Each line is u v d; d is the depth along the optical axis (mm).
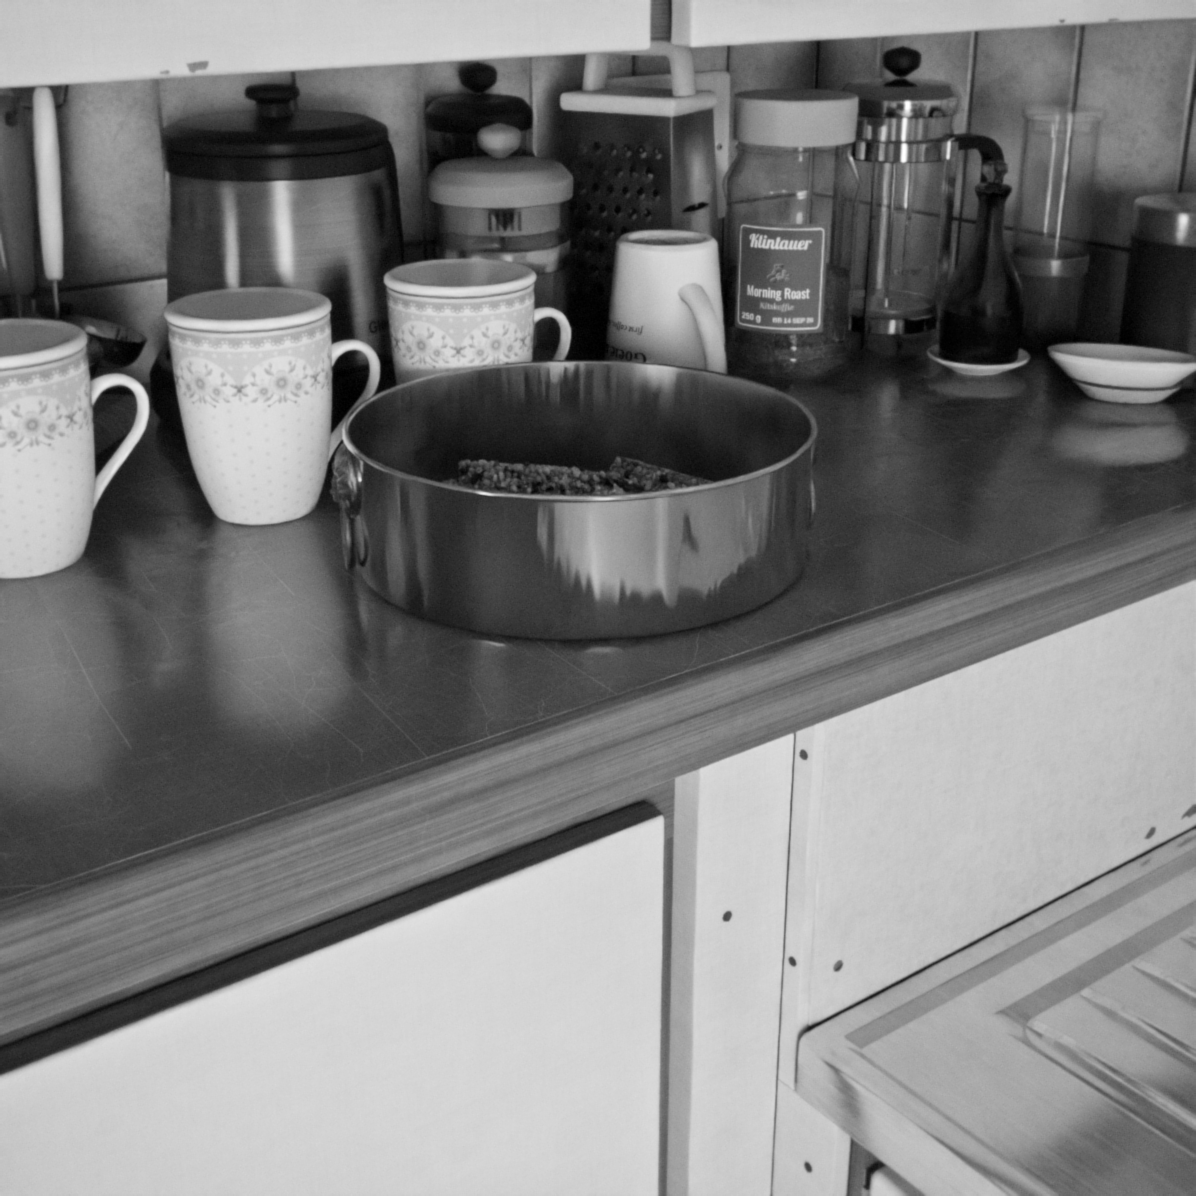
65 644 717
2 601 762
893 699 797
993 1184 736
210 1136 640
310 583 782
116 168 1065
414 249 1219
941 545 828
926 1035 841
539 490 824
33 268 914
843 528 851
